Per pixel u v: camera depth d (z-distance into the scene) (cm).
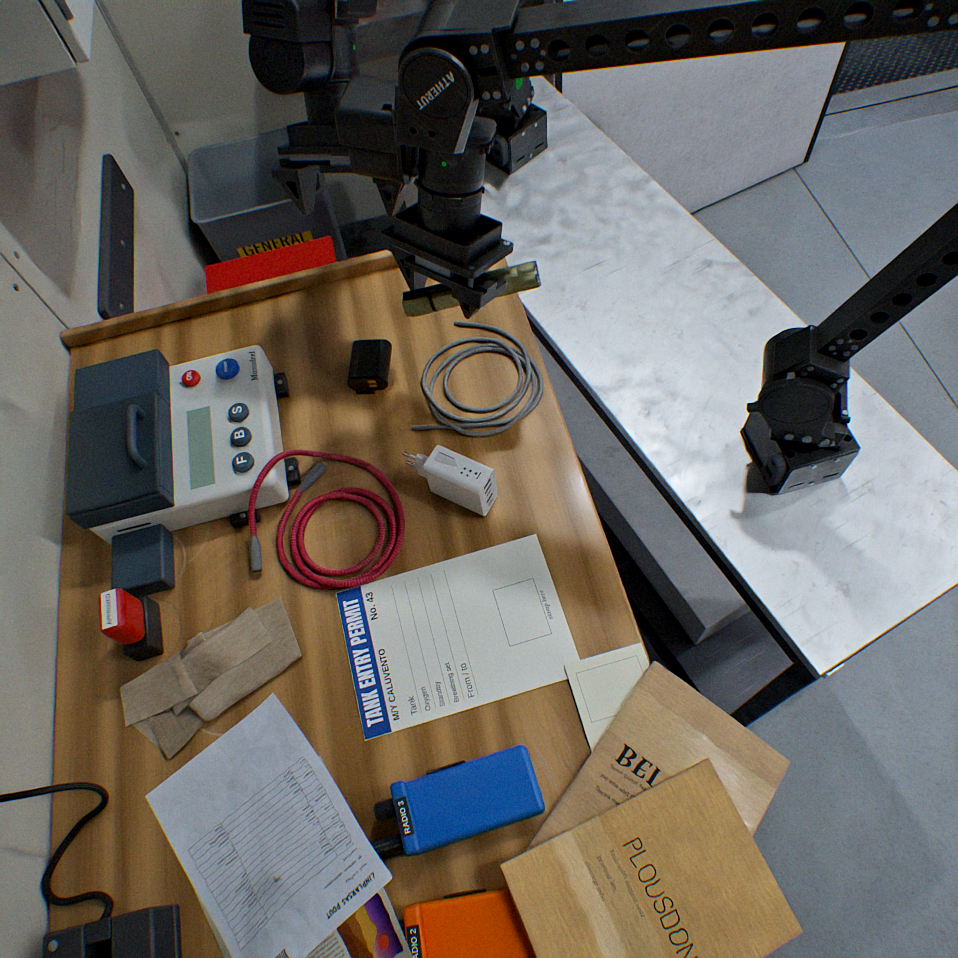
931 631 142.9
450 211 61.2
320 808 63.4
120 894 62.0
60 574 77.1
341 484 79.4
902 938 119.7
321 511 78.0
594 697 66.3
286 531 77.2
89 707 70.0
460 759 65.1
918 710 136.3
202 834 63.7
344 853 59.8
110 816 65.1
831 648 76.0
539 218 108.9
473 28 47.7
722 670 121.5
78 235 103.5
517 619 70.5
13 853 60.1
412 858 61.6
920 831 126.9
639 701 65.4
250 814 64.1
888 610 77.4
